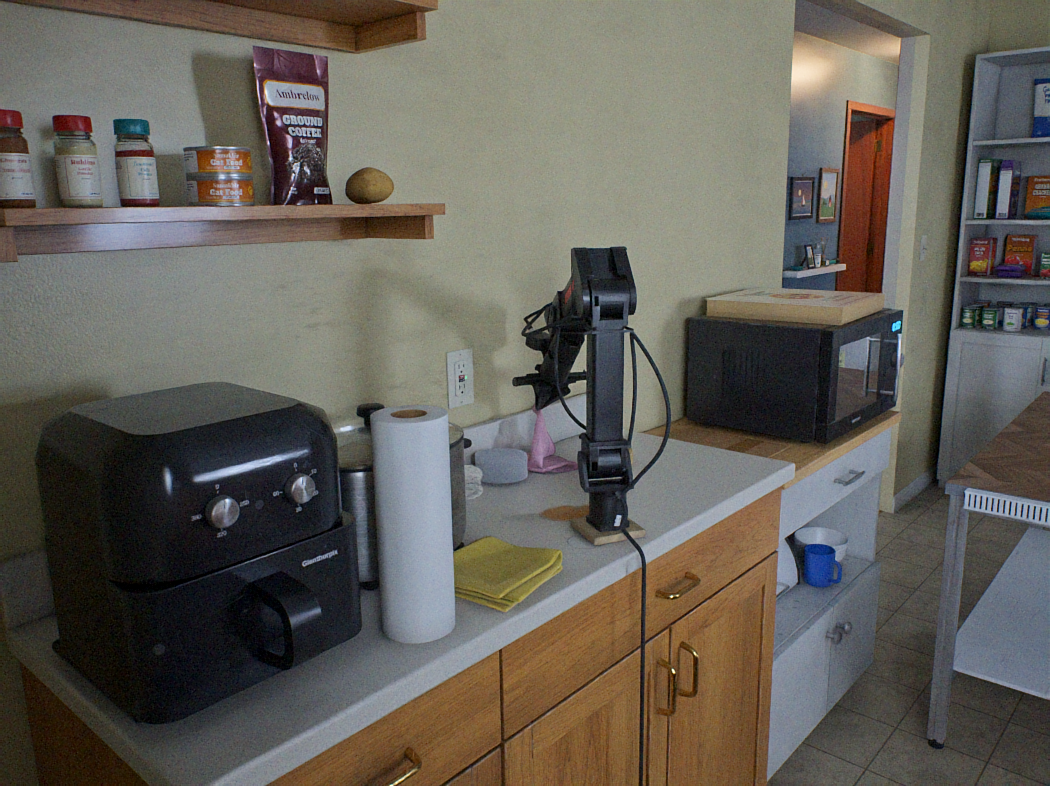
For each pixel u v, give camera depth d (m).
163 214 0.981
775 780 2.120
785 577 2.243
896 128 3.614
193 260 1.226
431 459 0.990
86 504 0.831
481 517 1.442
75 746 1.008
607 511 1.331
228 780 0.795
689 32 2.124
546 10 1.719
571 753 1.281
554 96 1.771
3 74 1.017
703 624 1.543
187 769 0.804
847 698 2.464
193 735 0.856
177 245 1.183
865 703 2.438
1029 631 2.371
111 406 0.945
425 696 1.013
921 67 3.509
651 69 2.021
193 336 1.241
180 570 0.821
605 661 1.307
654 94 2.044
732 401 2.149
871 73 6.037
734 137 2.363
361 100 1.409
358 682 0.947
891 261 3.721
